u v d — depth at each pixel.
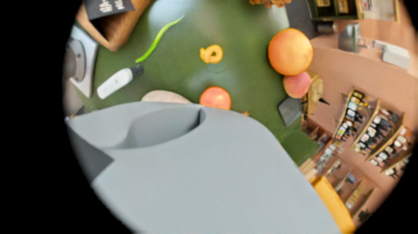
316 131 1.904
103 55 0.092
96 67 0.086
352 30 0.638
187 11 0.153
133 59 0.137
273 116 0.348
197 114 0.064
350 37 0.704
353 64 0.796
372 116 0.573
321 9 1.205
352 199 0.510
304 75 0.243
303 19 1.329
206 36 0.187
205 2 0.159
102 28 0.058
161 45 0.156
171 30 0.155
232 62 0.228
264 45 0.243
